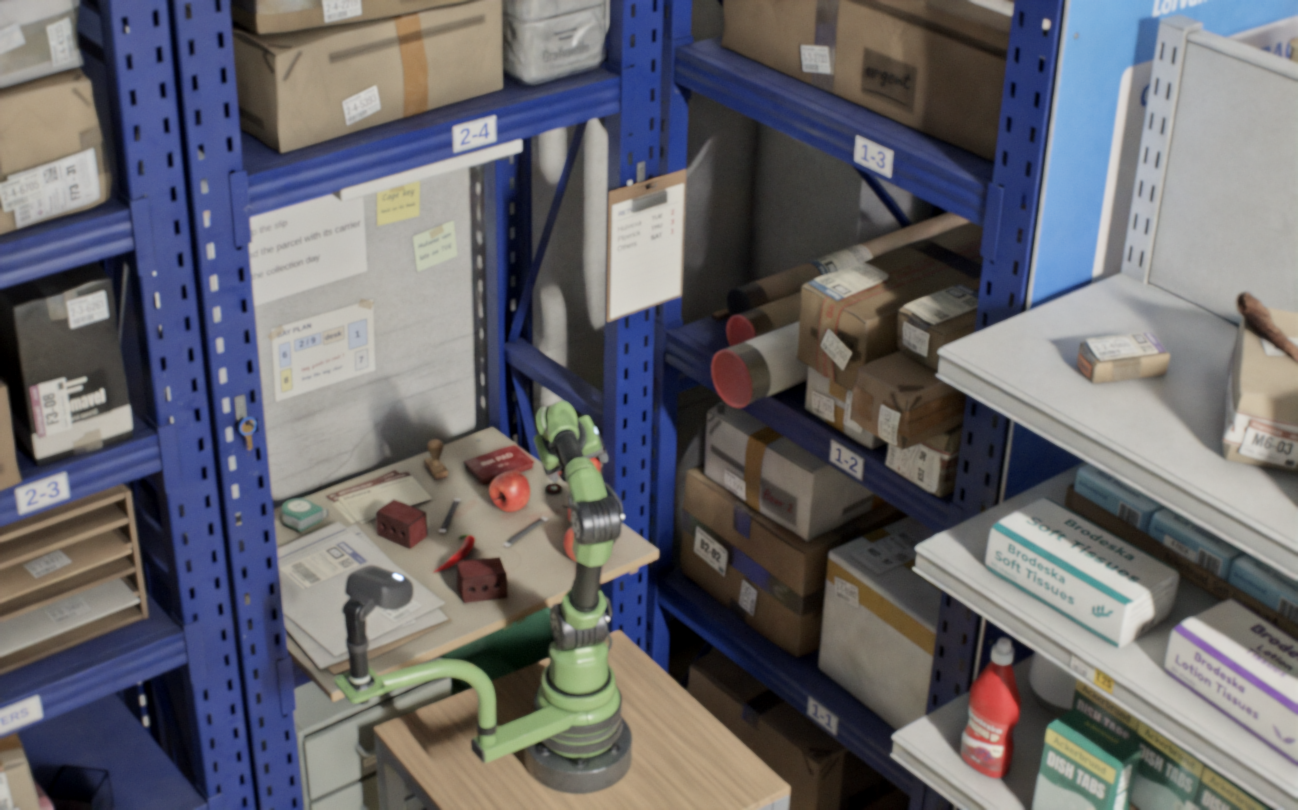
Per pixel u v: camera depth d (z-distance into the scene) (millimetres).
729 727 3652
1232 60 2373
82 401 2575
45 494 2586
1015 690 2600
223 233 2596
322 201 3253
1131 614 2361
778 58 2957
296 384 3382
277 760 3080
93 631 2823
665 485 3502
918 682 3120
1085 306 2531
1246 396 2148
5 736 2711
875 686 3226
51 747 3129
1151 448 2217
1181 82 2449
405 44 2713
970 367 2383
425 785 3003
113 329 2561
